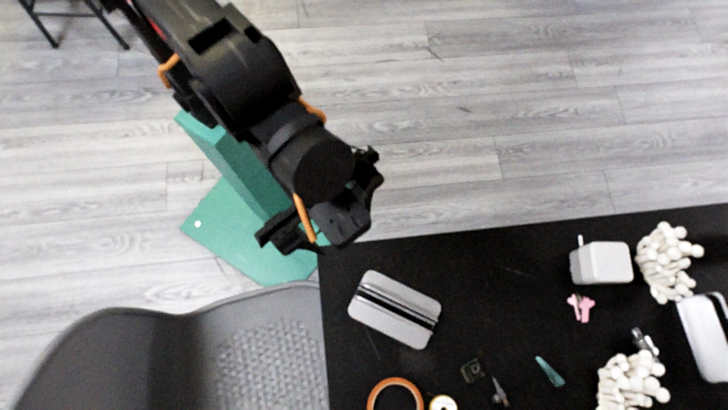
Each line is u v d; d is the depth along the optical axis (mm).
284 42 1729
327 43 1744
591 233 803
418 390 698
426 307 728
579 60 1819
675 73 1838
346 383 693
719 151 1740
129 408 752
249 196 1155
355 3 1813
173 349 883
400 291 732
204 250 1462
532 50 1814
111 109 1586
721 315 741
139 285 1412
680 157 1718
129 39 1678
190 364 908
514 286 762
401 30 1791
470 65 1767
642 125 1748
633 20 1905
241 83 322
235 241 1466
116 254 1435
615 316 760
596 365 732
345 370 699
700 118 1780
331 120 1644
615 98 1777
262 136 339
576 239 797
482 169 1633
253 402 919
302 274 1451
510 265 772
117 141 1551
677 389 731
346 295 734
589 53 1834
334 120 1645
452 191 1597
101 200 1484
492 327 737
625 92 1789
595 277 669
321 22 1772
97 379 702
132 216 1476
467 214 1576
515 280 765
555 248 788
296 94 372
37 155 1513
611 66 1823
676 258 701
